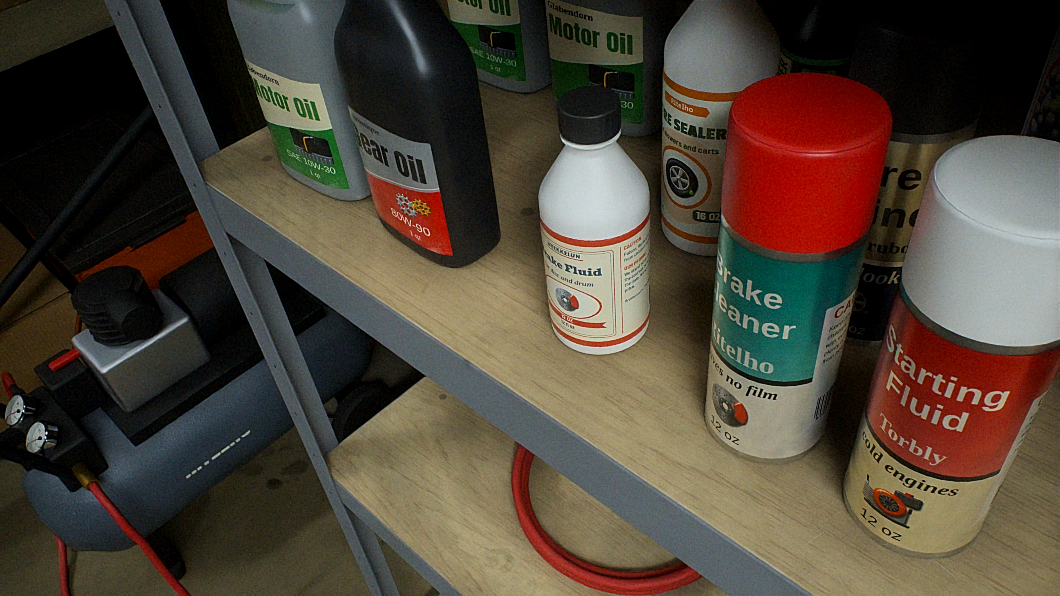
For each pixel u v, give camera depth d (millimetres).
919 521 387
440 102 502
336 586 1504
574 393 500
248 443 1500
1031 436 449
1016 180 295
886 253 457
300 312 1516
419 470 985
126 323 1248
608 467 470
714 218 551
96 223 1790
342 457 1009
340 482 983
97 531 1358
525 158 686
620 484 471
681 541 458
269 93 628
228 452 1472
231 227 718
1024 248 278
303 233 640
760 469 450
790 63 601
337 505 1042
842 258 357
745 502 436
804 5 585
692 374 503
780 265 359
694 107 502
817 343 391
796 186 331
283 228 647
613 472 469
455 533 919
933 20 385
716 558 441
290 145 655
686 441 468
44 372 1344
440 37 494
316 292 656
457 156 532
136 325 1262
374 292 583
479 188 558
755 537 422
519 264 590
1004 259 284
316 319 1525
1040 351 308
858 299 485
